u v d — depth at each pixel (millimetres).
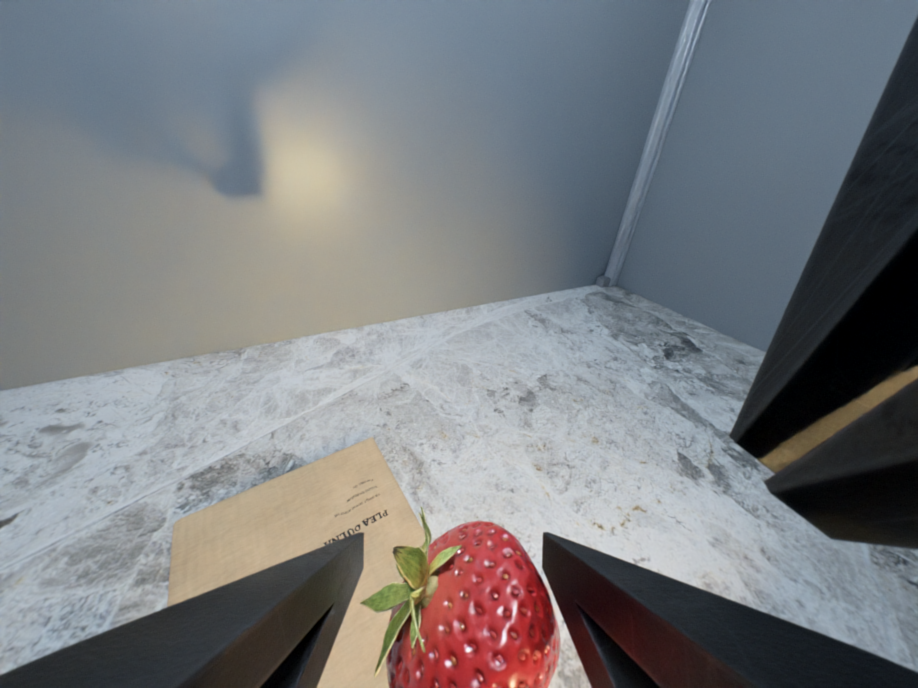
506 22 533
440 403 503
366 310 681
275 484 370
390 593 79
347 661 249
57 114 378
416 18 479
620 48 642
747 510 375
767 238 644
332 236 578
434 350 629
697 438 467
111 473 376
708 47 667
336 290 630
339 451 413
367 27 460
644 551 331
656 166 805
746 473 419
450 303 770
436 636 65
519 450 433
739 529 356
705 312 771
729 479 410
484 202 678
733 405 533
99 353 511
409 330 690
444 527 342
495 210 699
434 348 635
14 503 342
